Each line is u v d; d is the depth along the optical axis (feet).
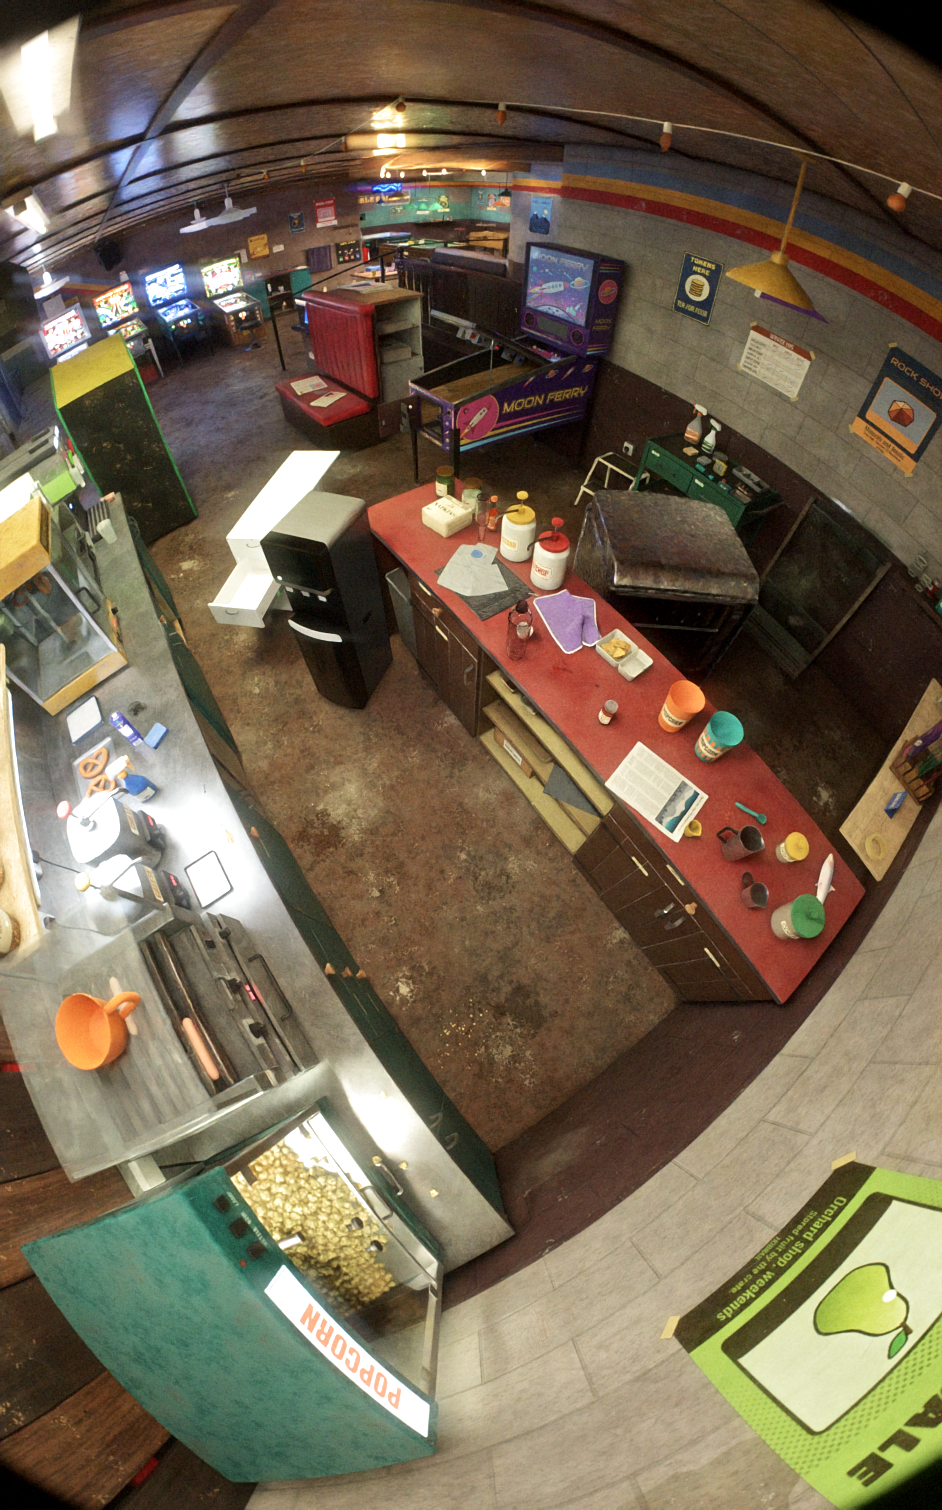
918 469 5.235
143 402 8.060
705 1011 5.625
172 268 14.488
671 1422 0.667
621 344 8.735
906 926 3.264
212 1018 3.140
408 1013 6.655
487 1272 2.825
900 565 6.591
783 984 4.048
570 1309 1.903
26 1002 2.688
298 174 10.671
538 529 11.143
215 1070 2.749
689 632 7.193
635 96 1.587
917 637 6.972
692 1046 4.937
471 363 9.548
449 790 8.193
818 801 8.151
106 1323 0.898
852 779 8.363
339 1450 0.683
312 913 5.950
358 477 12.143
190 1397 0.745
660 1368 1.063
